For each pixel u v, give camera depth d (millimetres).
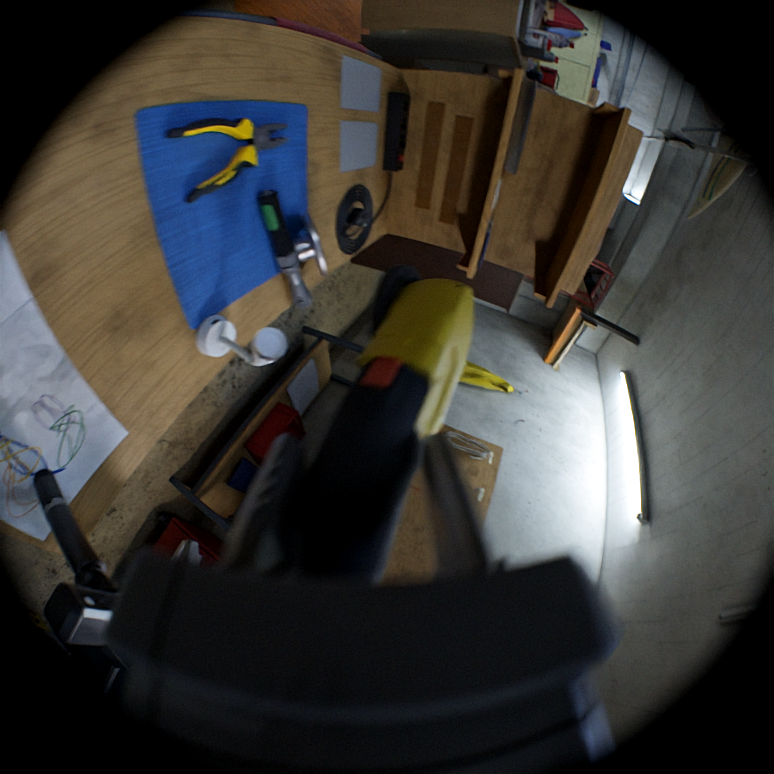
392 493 94
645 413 1701
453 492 74
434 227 749
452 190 643
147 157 159
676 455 1204
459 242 753
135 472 978
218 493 1387
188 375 357
